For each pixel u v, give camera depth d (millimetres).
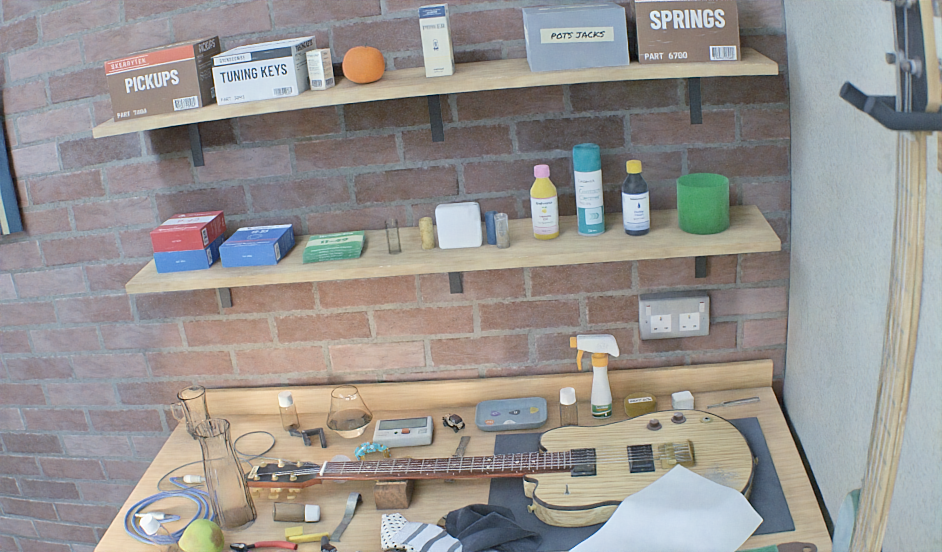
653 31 1434
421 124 1732
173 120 1546
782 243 1741
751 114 1649
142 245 1892
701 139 1681
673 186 1725
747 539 1369
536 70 1480
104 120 1791
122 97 1567
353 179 1789
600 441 1629
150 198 1851
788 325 1799
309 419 1932
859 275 1281
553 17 1445
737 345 1837
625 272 1801
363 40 1678
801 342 1689
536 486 1521
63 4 1702
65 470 2166
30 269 1952
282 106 1518
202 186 1829
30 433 2140
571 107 1688
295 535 1513
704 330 1780
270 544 1502
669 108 1668
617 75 1439
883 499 782
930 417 975
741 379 1820
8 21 1725
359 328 1911
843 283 1374
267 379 1985
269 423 1931
